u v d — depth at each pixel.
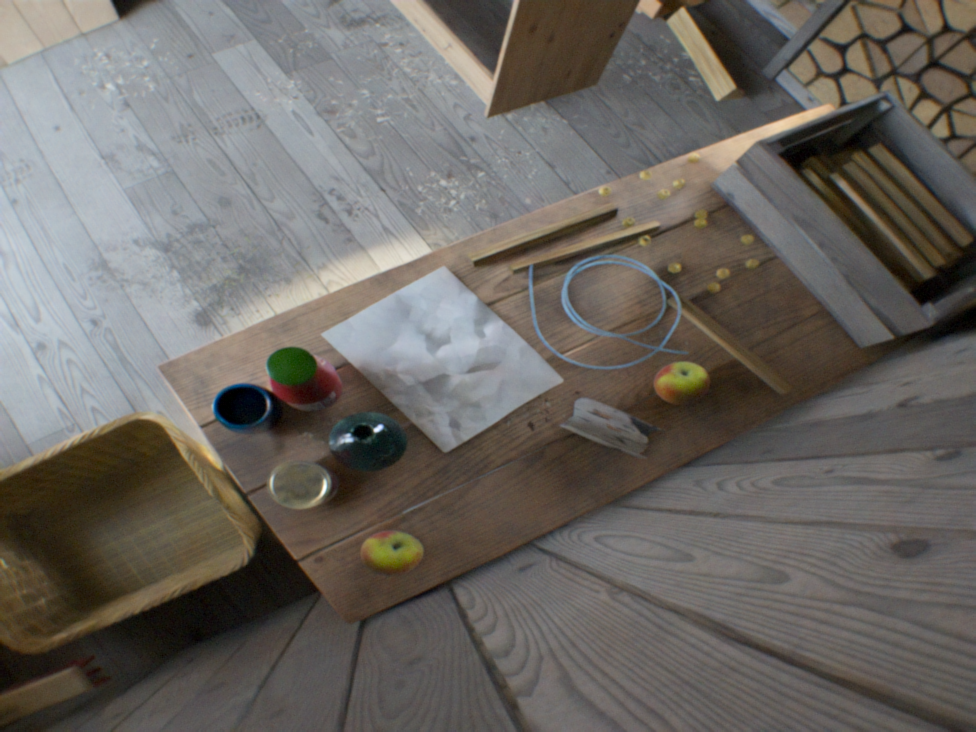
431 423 1.004
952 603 0.297
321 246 1.830
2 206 1.765
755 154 1.011
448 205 1.895
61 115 1.848
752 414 1.066
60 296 1.725
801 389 1.084
